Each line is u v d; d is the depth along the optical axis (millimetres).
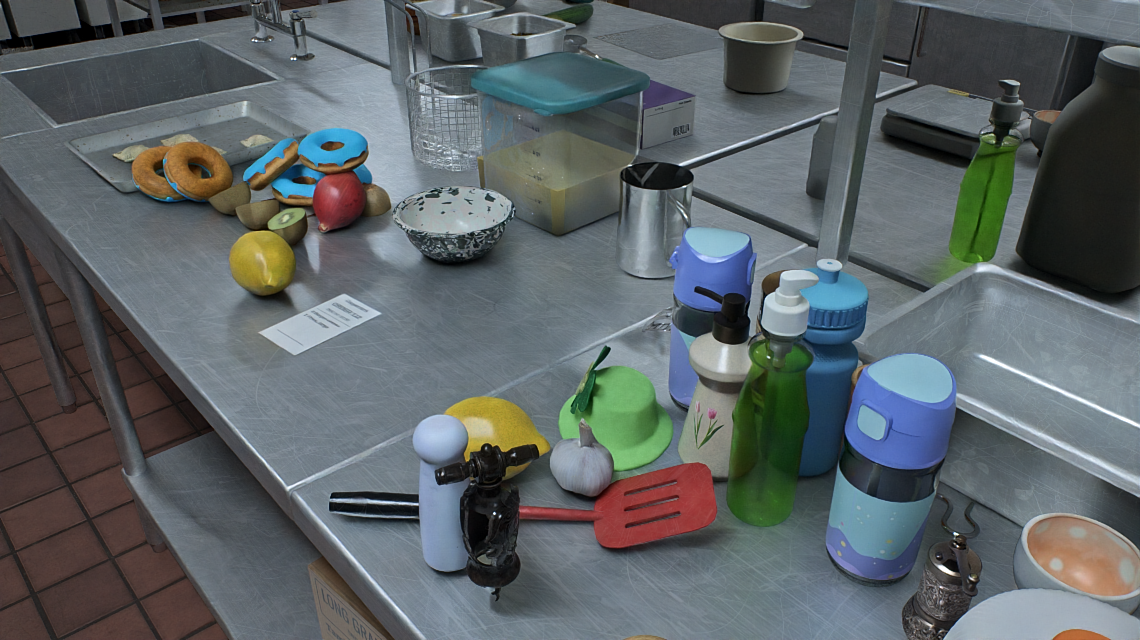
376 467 853
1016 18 639
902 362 669
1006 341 978
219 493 1826
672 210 1119
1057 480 734
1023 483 760
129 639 1793
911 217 1319
